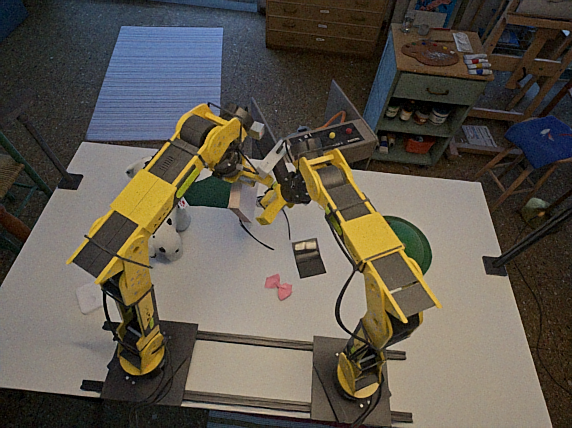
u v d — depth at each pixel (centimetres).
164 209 50.5
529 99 282.9
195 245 102.6
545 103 281.2
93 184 112.6
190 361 83.0
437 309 96.1
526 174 183.2
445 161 238.9
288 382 83.8
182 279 96.6
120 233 48.6
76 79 263.5
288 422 148.1
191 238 103.8
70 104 248.2
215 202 111.2
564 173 239.2
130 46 290.0
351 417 78.3
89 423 144.1
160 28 307.4
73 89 257.1
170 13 322.8
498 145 250.8
